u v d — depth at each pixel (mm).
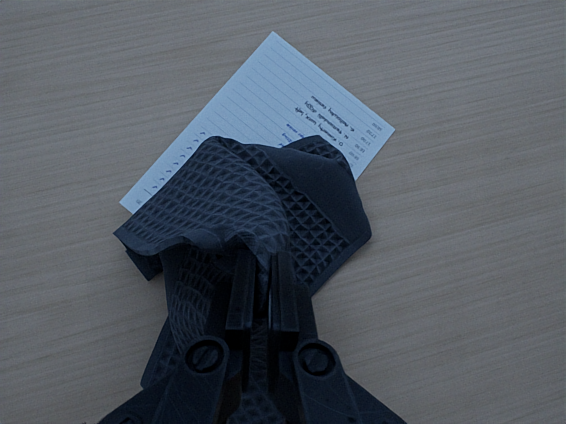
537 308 263
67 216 244
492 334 258
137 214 216
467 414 250
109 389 233
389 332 252
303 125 265
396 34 281
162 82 261
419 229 263
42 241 240
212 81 264
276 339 80
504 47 288
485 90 282
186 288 196
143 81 260
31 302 235
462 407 250
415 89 277
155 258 239
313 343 77
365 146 267
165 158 253
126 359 236
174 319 200
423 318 256
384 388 247
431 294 258
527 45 290
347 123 268
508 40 289
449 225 266
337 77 273
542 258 269
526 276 266
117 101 256
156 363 228
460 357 254
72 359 233
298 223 251
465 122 277
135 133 254
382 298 255
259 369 198
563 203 276
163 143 255
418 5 286
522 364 257
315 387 66
